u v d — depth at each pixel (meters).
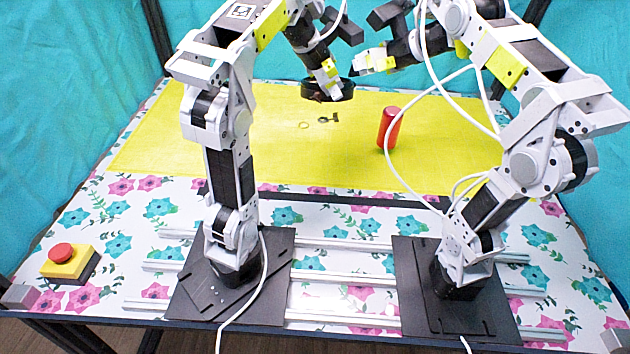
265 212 0.863
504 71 0.438
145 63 1.180
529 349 0.669
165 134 1.059
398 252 0.768
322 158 1.016
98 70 0.937
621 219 0.751
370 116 1.181
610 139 0.800
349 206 0.890
